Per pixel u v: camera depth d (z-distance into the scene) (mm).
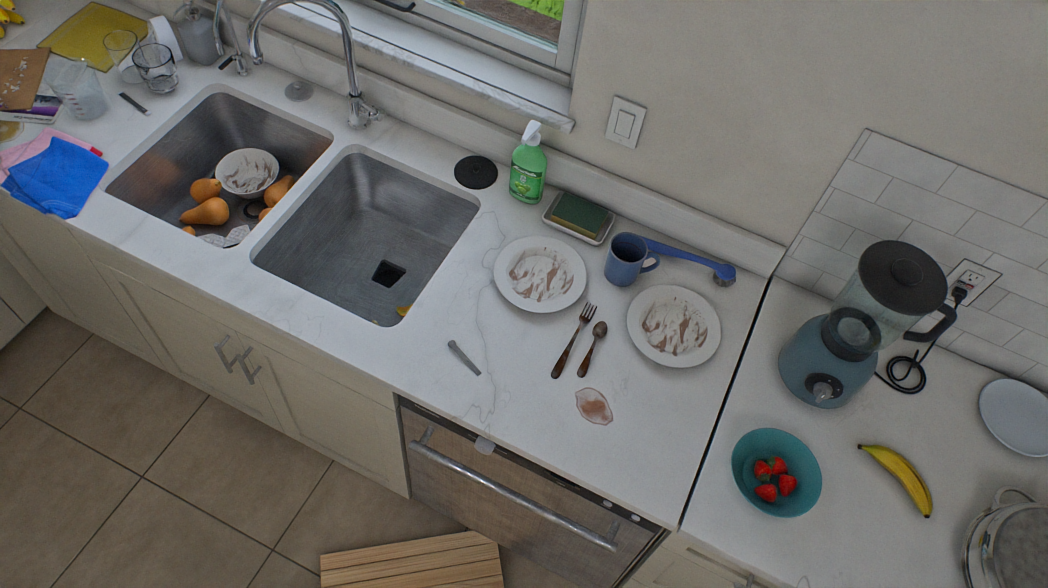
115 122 1734
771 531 1356
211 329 1784
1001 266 1390
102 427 2259
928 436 1494
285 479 2228
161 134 1758
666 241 1702
